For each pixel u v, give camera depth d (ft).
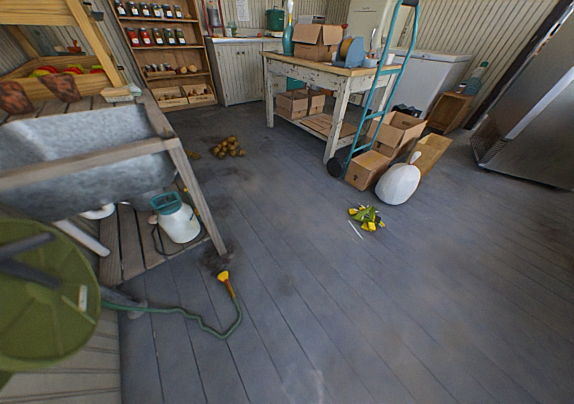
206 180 5.377
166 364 2.476
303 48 5.122
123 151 1.689
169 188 4.256
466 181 5.744
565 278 3.534
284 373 2.448
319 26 4.458
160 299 3.049
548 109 4.625
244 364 2.500
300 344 2.676
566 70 4.227
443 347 2.702
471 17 7.409
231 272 3.417
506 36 6.928
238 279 3.327
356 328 2.843
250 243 3.880
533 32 6.454
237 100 10.186
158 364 2.474
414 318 2.963
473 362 2.589
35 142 2.266
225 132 7.769
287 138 7.540
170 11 7.438
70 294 1.388
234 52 8.756
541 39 6.369
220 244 3.415
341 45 4.227
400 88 8.648
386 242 4.005
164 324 2.800
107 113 2.519
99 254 2.930
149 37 7.555
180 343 2.641
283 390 2.331
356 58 4.360
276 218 4.404
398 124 6.034
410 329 2.852
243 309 2.981
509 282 3.443
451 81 7.927
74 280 1.484
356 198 5.011
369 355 2.610
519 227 4.437
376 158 5.121
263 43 9.266
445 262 3.701
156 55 8.550
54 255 1.415
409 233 4.202
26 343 0.989
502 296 3.254
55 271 1.340
